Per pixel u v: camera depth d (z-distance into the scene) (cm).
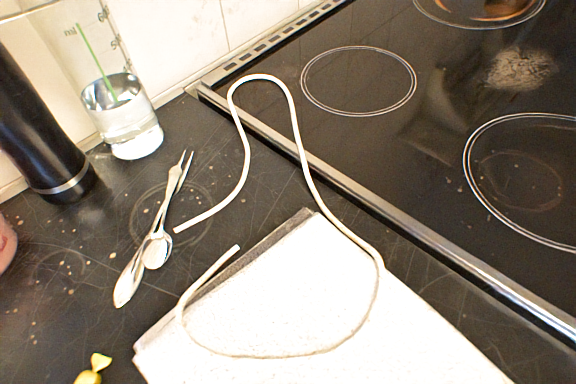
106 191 44.5
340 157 43.1
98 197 44.1
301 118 47.6
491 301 33.4
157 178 45.2
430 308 31.2
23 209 43.8
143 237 40.2
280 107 49.2
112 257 39.0
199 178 44.7
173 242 39.6
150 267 37.2
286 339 30.8
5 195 44.8
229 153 46.9
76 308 35.9
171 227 40.7
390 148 43.4
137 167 46.5
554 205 37.2
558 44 52.6
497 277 33.1
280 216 40.6
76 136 47.6
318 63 54.4
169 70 52.2
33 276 38.3
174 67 52.6
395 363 29.0
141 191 44.1
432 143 43.4
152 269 37.8
